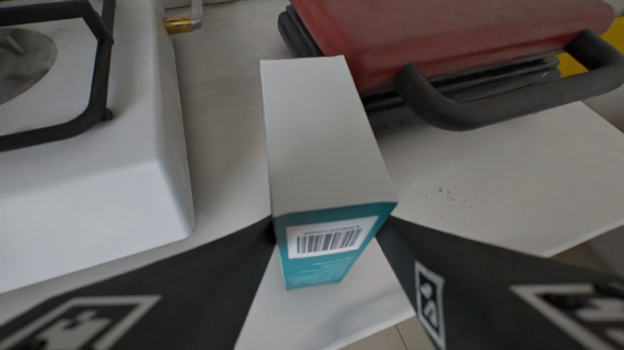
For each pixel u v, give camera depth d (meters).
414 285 0.070
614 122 0.979
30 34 0.239
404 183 0.257
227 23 0.407
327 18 0.218
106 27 0.221
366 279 0.206
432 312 0.058
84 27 0.252
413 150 0.280
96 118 0.174
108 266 0.204
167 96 0.230
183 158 0.226
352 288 0.202
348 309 0.194
